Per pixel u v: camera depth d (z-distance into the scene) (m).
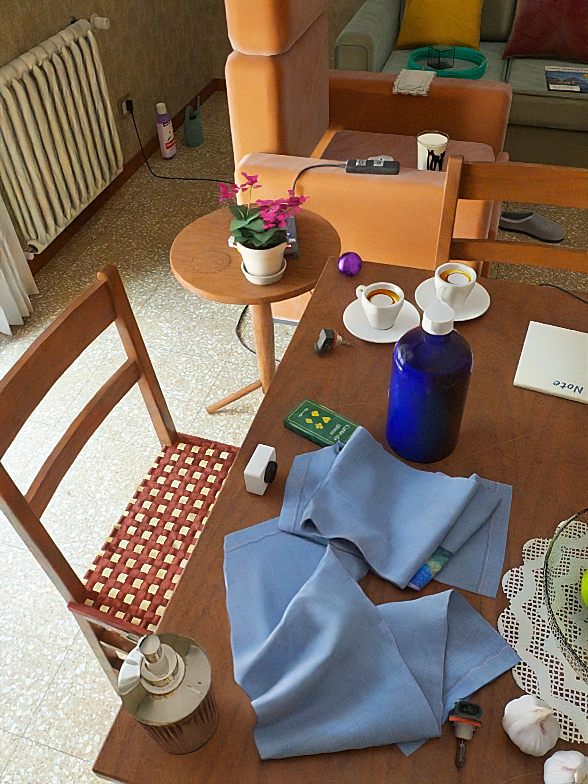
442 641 0.675
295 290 1.481
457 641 0.682
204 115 3.536
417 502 0.792
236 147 1.880
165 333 2.260
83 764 1.316
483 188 1.283
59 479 1.017
